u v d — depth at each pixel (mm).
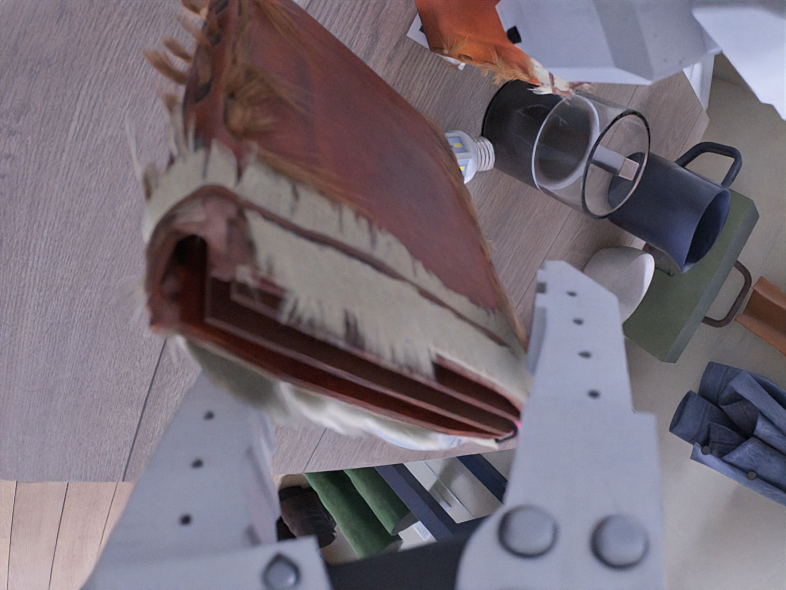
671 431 983
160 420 345
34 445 290
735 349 1023
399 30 301
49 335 266
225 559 54
